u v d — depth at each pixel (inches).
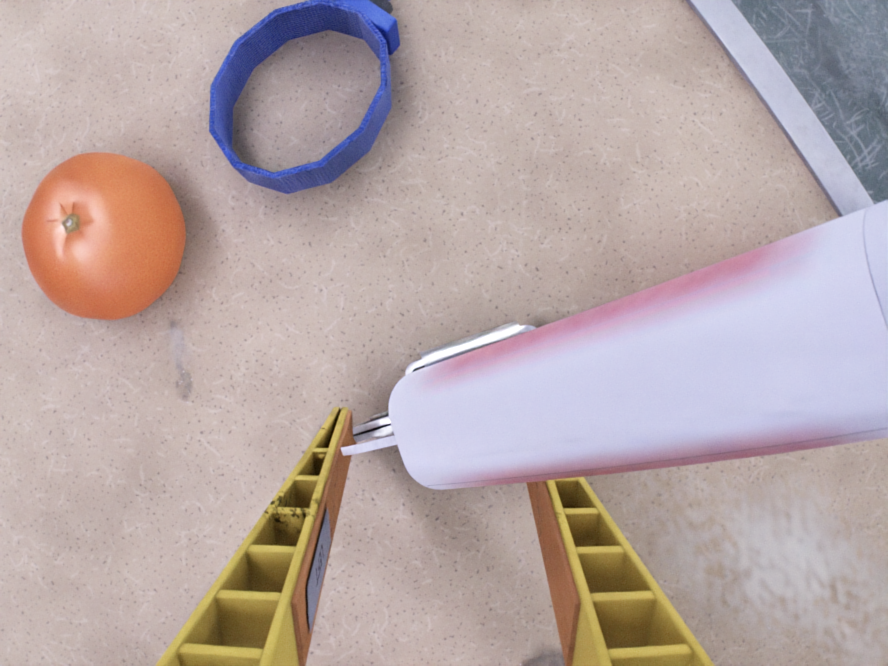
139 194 7.34
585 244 8.48
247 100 8.67
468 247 8.49
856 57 39.11
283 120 8.64
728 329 2.83
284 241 8.51
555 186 8.54
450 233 8.50
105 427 8.34
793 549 8.10
